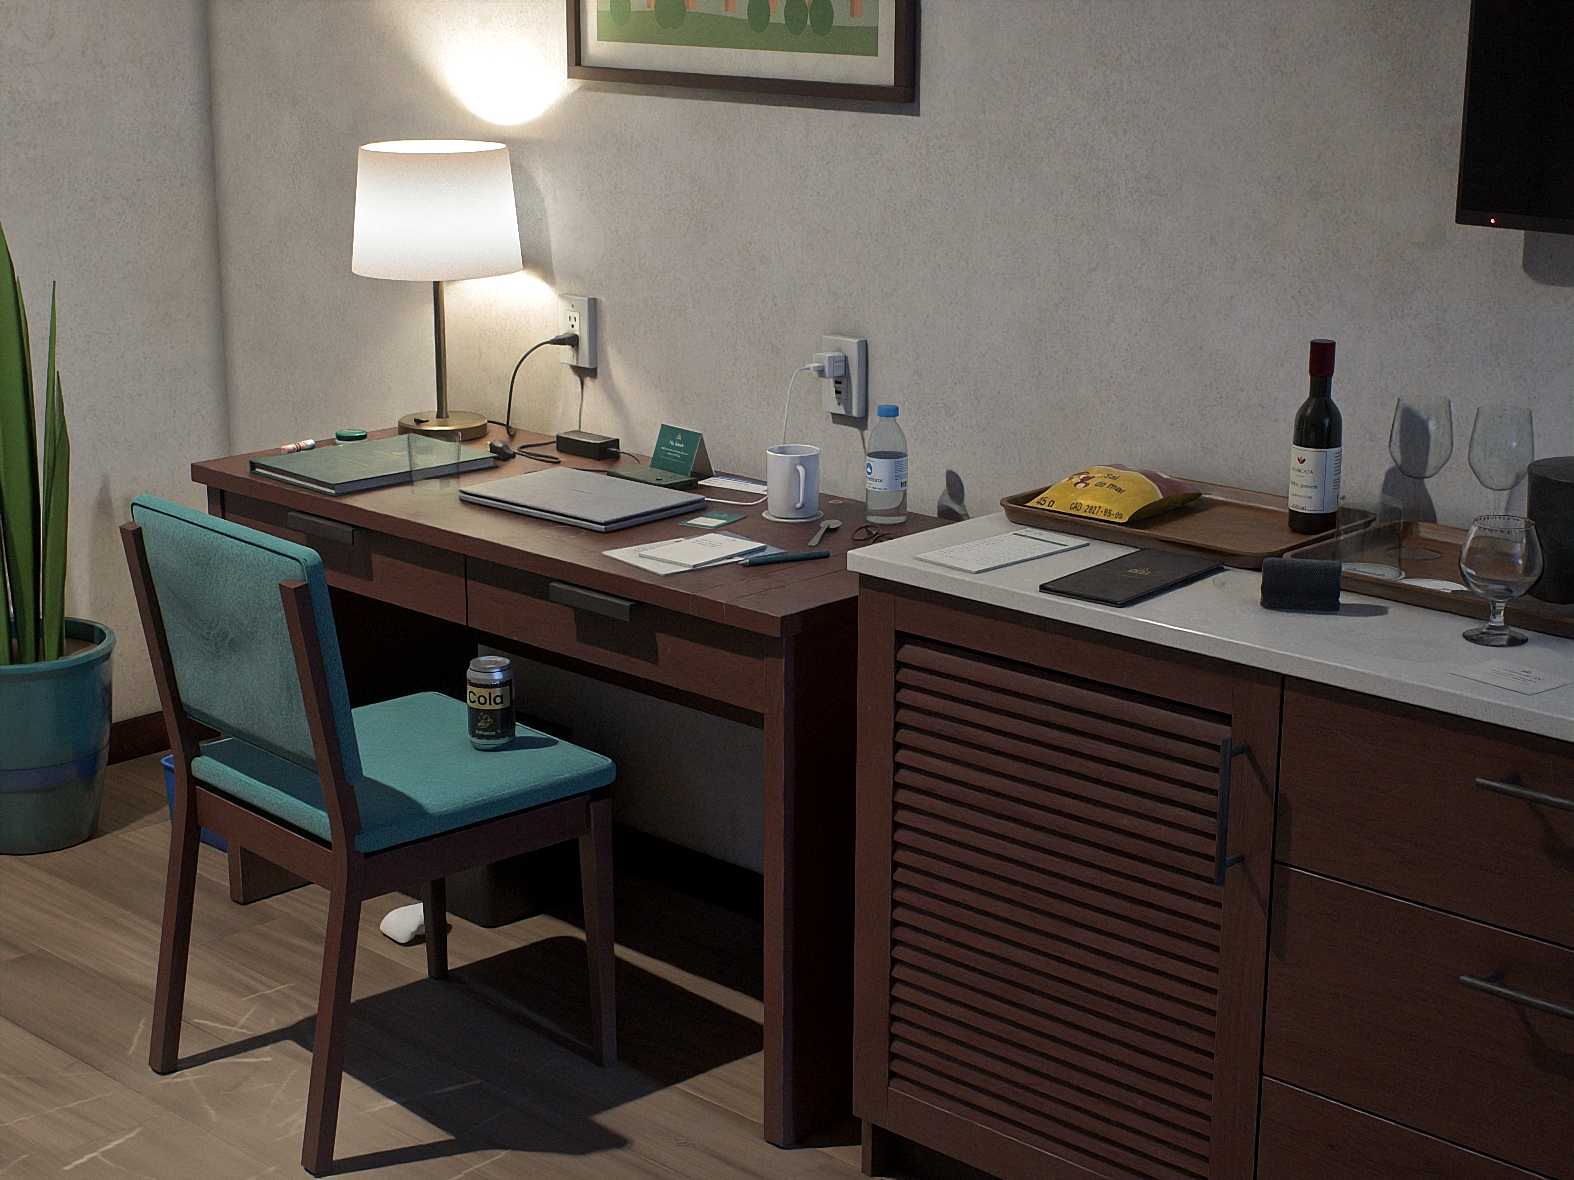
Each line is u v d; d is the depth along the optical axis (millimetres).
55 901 4261
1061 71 3460
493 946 4084
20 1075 3629
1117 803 2917
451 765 3478
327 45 4561
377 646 4350
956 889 3123
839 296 3819
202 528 3314
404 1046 3725
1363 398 3231
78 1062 3670
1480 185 2983
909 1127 3249
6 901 4261
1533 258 3035
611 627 3468
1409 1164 2729
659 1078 3628
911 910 3186
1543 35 2894
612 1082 3614
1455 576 2988
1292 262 3265
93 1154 3401
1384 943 2698
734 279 3965
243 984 3937
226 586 3302
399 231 4081
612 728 4370
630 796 4371
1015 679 2994
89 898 4275
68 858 4453
